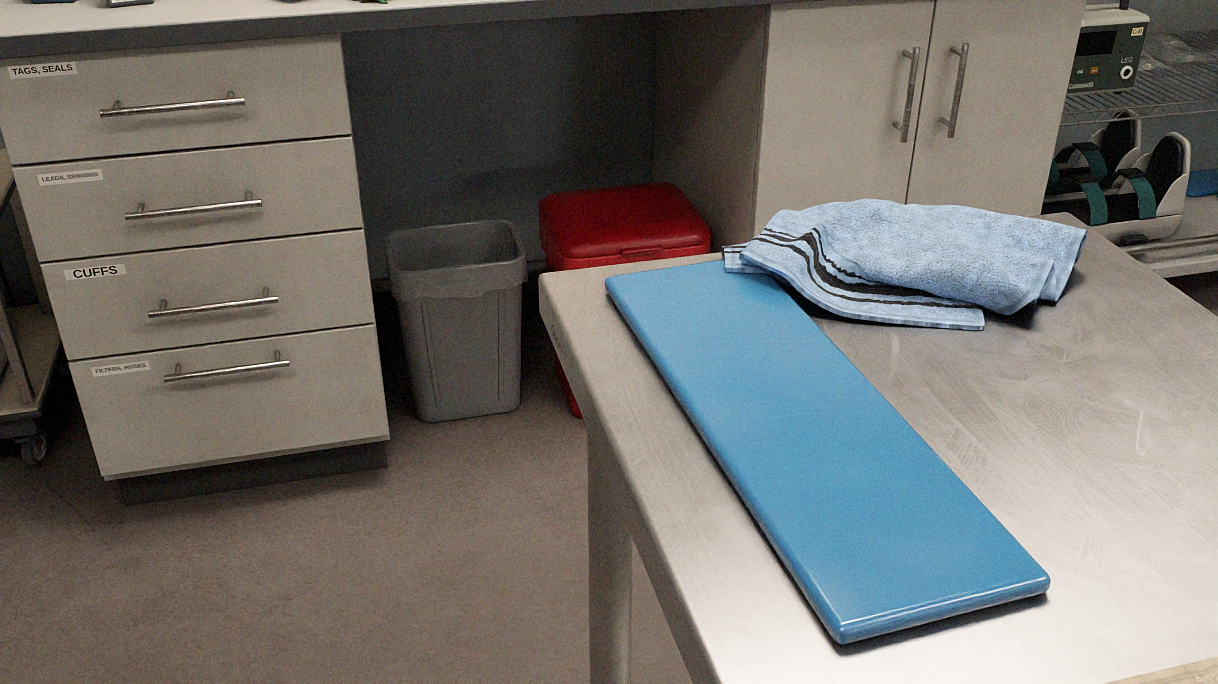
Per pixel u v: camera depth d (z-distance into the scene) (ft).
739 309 2.737
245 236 5.799
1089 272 3.010
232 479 6.799
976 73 6.416
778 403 2.389
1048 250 2.953
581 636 5.824
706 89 7.058
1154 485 2.223
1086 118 9.412
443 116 7.984
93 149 5.379
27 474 6.966
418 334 7.044
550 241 7.034
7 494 6.796
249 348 6.129
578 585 6.148
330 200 5.818
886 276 2.837
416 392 7.334
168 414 6.207
